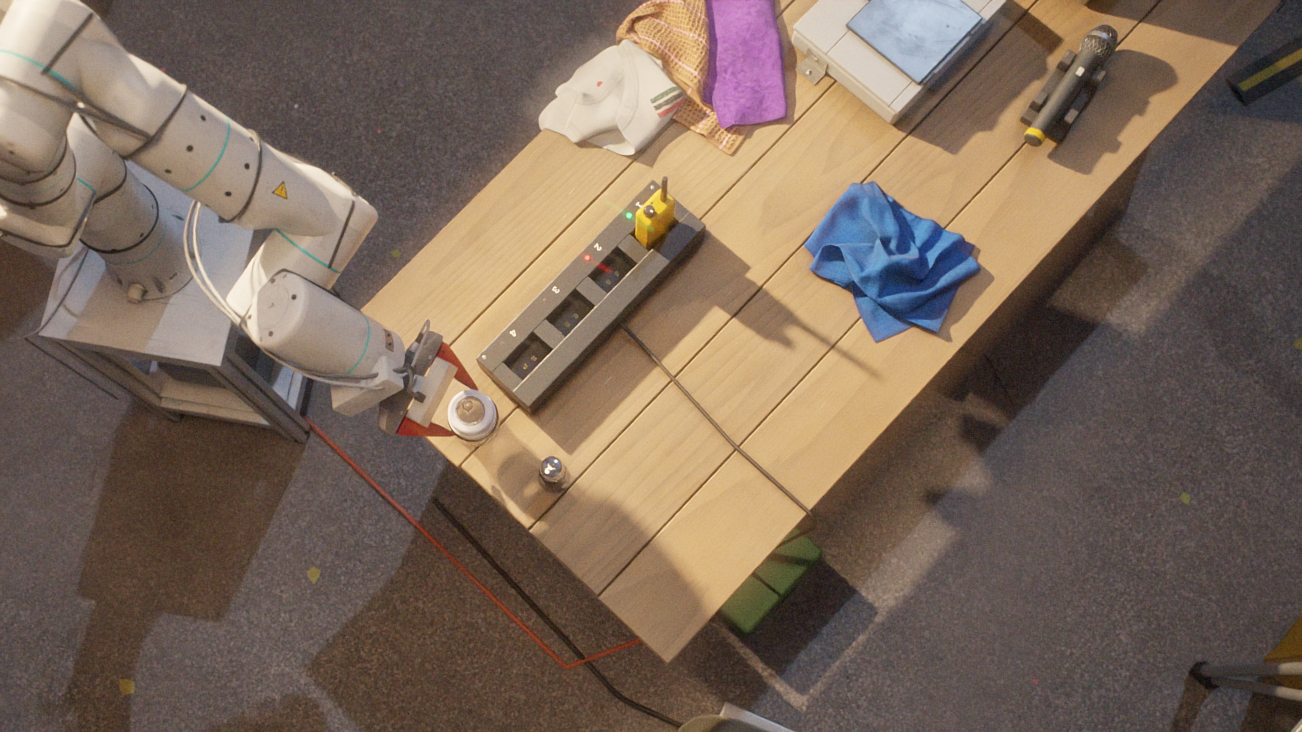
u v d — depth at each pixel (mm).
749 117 1986
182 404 2560
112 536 2654
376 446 2675
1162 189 2735
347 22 2863
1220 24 2007
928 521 2614
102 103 1424
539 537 1881
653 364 1926
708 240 1961
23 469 2687
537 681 2574
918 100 1996
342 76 2838
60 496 2674
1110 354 2670
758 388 1915
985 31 2015
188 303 2117
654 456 1900
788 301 1939
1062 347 2675
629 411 1914
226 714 2578
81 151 1738
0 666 2609
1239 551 2585
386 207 2776
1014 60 2004
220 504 2661
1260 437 2628
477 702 2569
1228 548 2587
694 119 1996
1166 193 2734
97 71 1402
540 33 2845
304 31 2862
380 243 2761
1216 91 2775
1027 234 1949
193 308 2115
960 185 1967
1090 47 1948
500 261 1964
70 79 1383
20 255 2778
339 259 1644
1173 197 2731
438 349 1775
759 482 1888
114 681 2597
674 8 2008
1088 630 2563
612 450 1903
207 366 2114
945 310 1918
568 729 2554
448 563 2624
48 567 2646
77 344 2136
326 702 2577
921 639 2569
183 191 1521
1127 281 2699
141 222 1931
